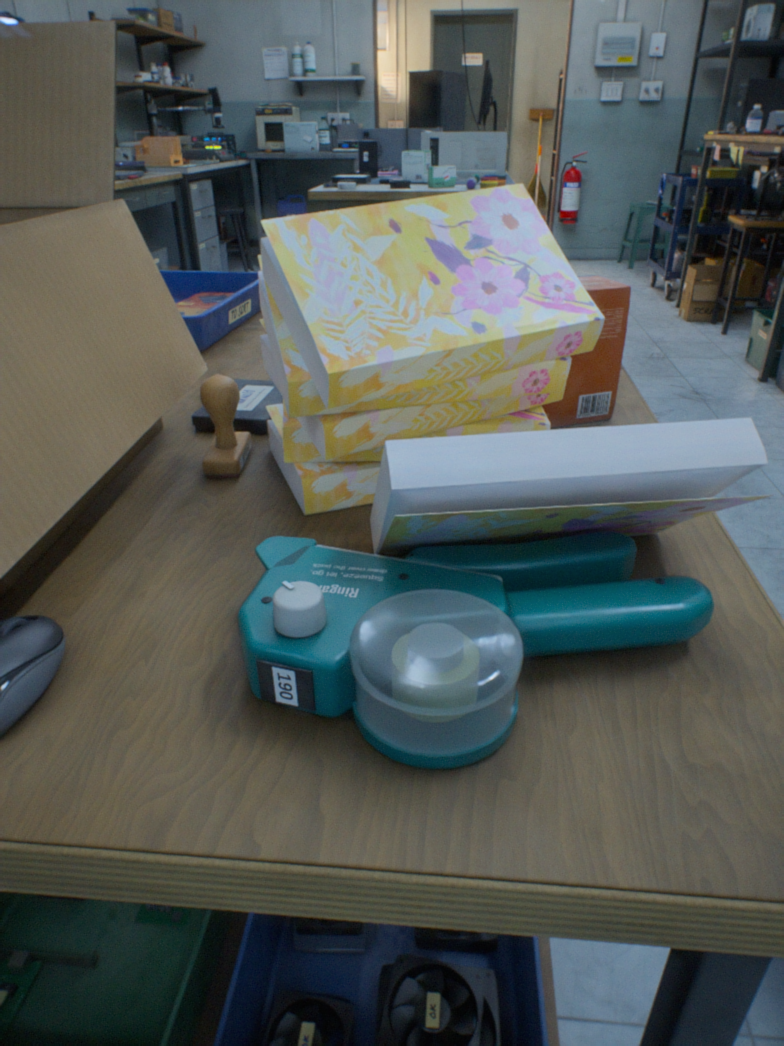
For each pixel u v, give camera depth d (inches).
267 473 22.79
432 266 18.26
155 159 169.33
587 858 10.76
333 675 12.43
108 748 12.72
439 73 152.96
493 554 15.66
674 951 14.65
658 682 14.15
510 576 15.46
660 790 11.85
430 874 10.60
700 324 157.11
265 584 14.41
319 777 12.13
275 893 10.91
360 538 19.16
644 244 214.83
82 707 13.63
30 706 13.29
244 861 10.78
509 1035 27.40
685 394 116.41
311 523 19.90
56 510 15.32
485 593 14.08
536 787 11.92
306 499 20.00
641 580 14.88
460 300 17.93
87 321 18.46
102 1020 27.94
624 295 24.41
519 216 19.77
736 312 166.22
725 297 154.11
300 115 220.56
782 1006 35.60
